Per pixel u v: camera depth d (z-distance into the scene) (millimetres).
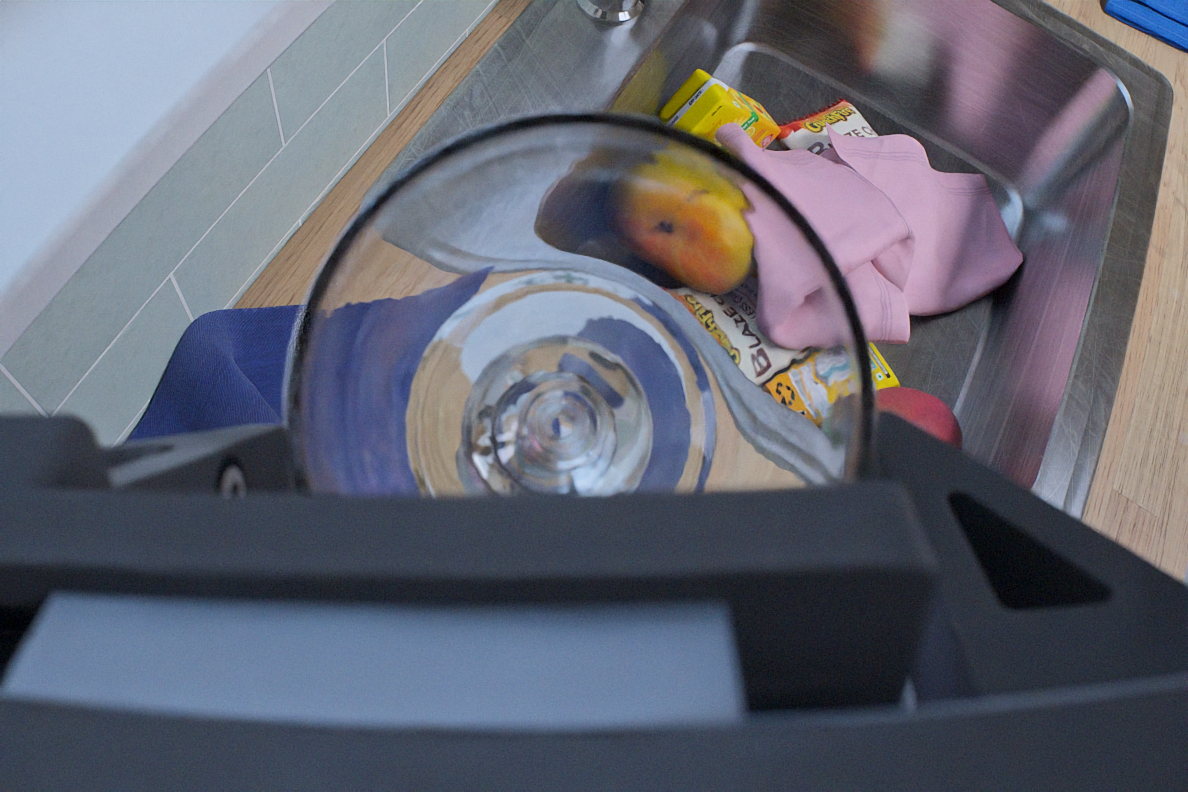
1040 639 72
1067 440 568
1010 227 854
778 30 908
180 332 539
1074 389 585
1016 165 857
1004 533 87
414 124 649
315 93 536
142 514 57
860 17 844
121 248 443
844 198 733
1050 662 70
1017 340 721
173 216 471
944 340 794
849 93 911
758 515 53
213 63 410
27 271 361
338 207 616
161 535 55
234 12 424
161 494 59
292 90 512
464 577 51
